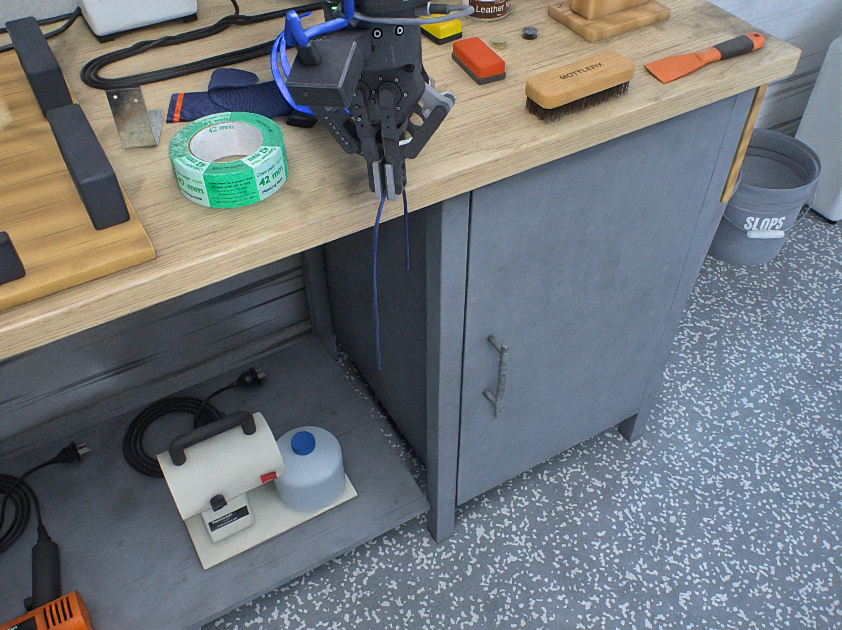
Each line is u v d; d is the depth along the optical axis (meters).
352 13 0.572
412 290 1.261
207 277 0.799
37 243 0.780
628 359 1.461
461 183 0.897
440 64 1.049
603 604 1.462
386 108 0.651
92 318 0.761
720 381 1.827
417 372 1.388
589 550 1.538
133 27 1.106
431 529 1.540
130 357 1.661
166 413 1.627
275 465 1.322
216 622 1.448
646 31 1.106
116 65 1.058
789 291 2.030
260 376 1.667
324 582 1.499
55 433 1.673
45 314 0.733
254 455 1.303
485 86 1.008
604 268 1.226
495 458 1.444
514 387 1.317
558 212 1.079
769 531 1.561
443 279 1.045
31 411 1.619
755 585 1.484
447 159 0.897
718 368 1.854
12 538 1.438
